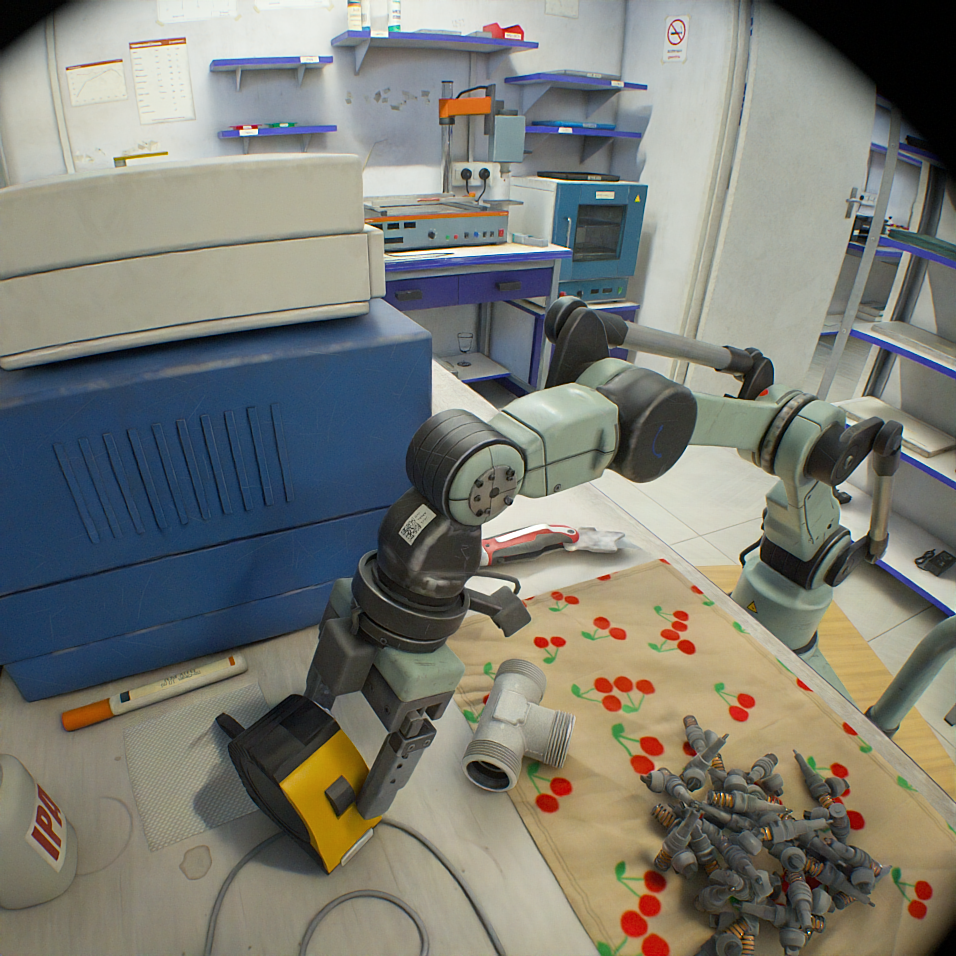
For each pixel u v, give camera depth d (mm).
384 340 348
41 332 296
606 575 519
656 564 531
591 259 2467
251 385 332
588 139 2527
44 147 1822
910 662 422
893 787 339
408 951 280
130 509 344
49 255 276
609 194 2317
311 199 312
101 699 409
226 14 1792
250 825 335
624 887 302
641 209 2411
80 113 1807
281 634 464
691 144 2208
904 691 429
